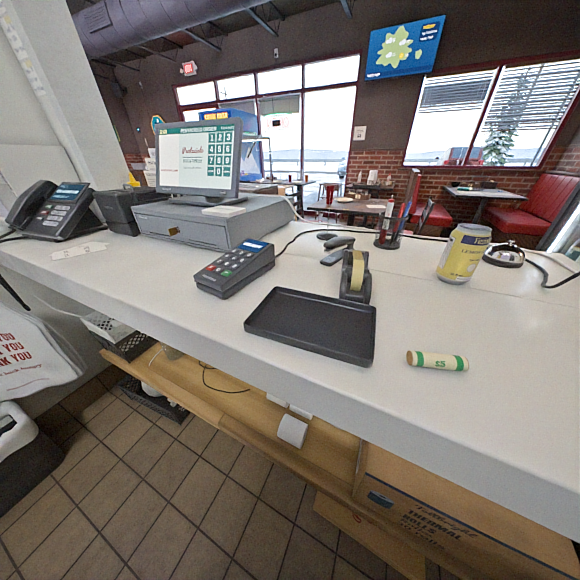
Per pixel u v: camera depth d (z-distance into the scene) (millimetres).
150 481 850
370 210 1837
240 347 304
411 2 2765
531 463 188
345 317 355
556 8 2359
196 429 1013
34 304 854
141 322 415
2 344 706
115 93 5147
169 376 861
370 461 462
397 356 289
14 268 671
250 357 297
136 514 771
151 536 726
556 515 194
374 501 499
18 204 691
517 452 195
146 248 641
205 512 775
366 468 451
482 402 235
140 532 734
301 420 715
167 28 2343
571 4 2311
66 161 826
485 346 304
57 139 814
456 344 308
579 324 344
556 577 353
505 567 400
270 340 315
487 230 402
